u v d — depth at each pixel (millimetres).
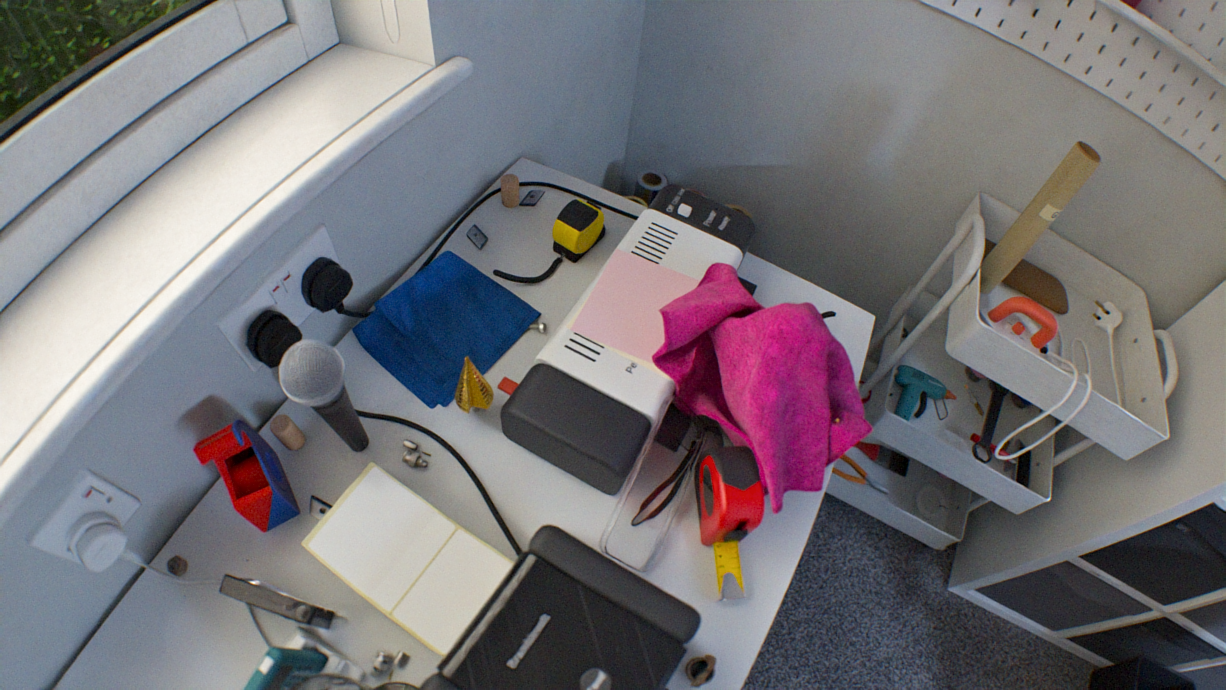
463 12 545
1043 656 953
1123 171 601
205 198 445
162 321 376
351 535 461
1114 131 575
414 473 543
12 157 344
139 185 491
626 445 477
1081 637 892
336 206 536
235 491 467
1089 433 603
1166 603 650
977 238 683
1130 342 667
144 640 434
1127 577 687
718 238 614
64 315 376
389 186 595
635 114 1170
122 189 448
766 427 442
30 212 376
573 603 384
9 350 357
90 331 366
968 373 991
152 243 417
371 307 658
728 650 441
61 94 370
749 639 445
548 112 837
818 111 916
